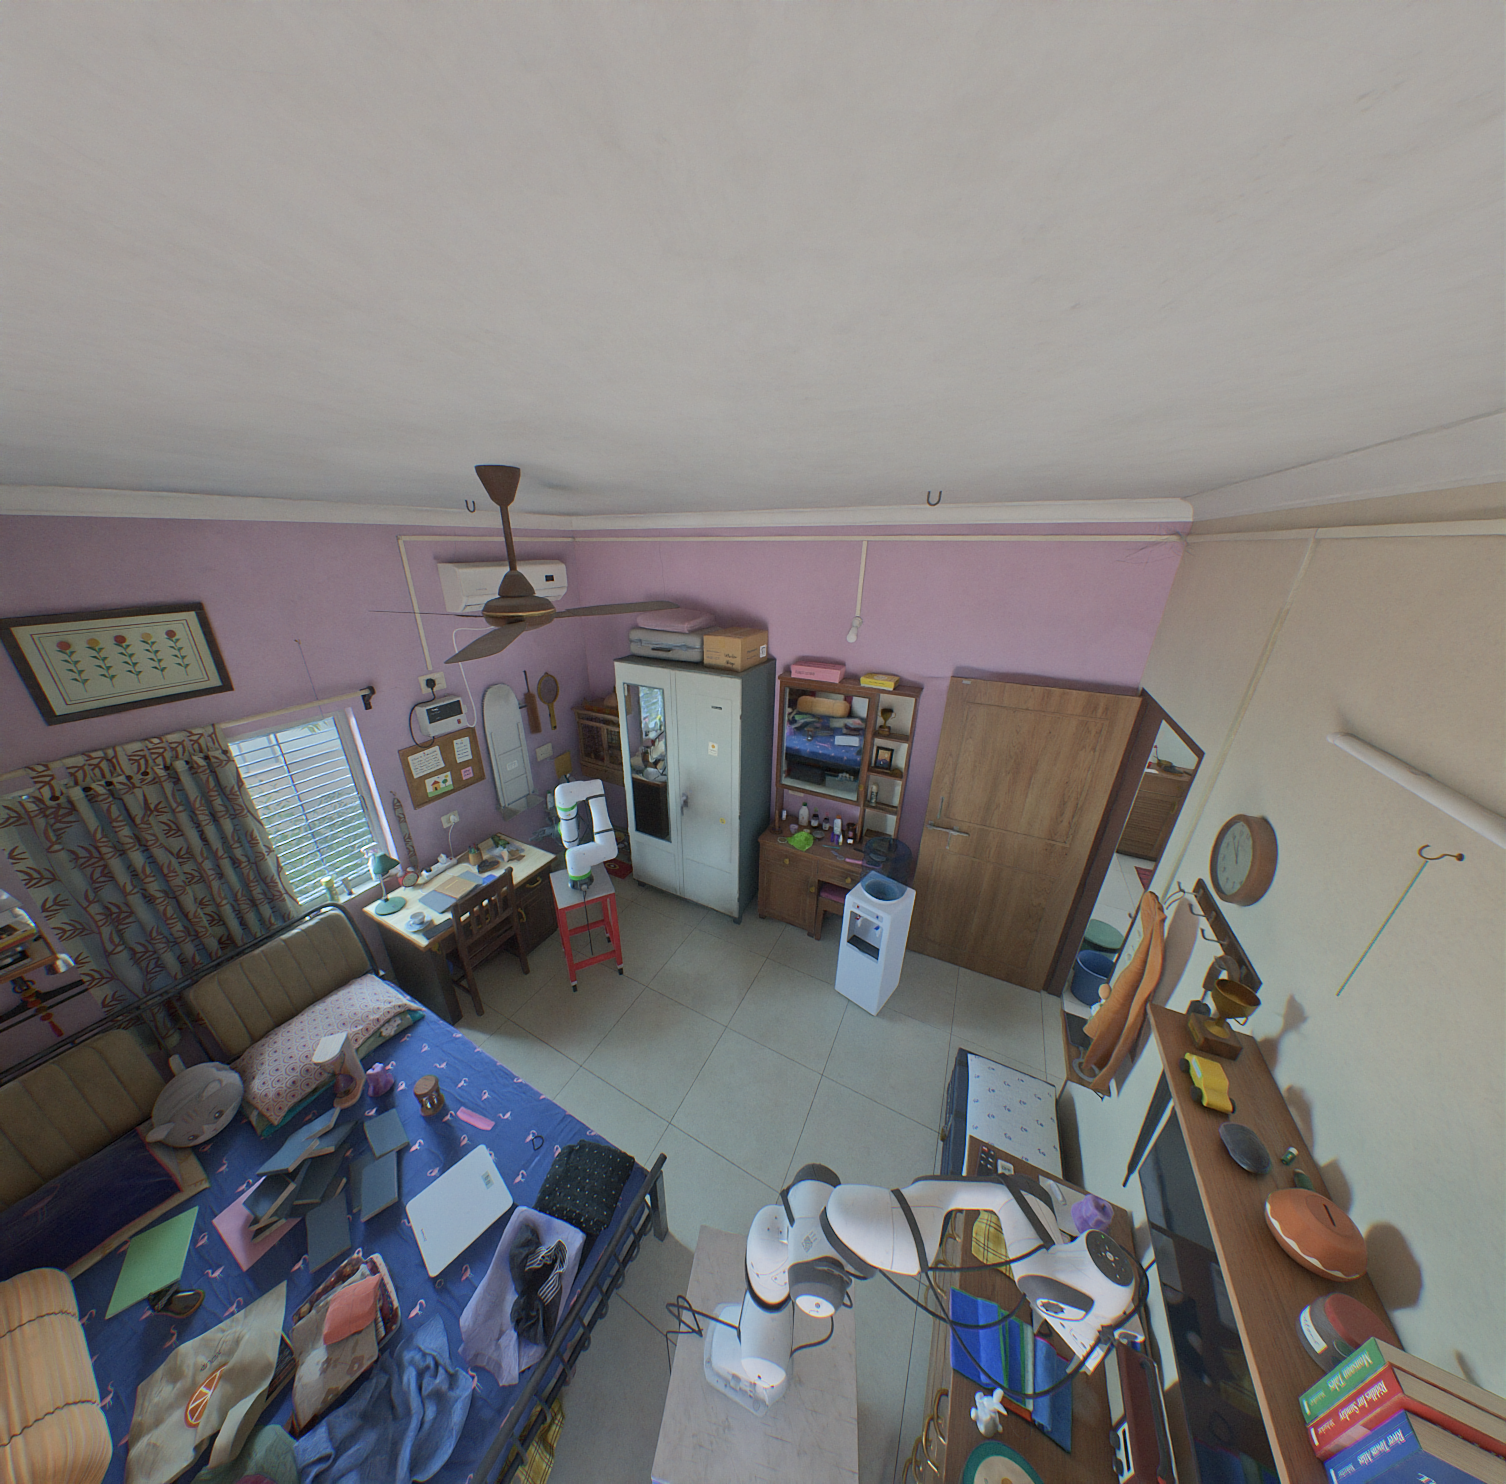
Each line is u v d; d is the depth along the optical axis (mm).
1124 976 1636
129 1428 1273
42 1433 1142
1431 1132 698
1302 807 1110
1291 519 1389
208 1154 1875
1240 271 370
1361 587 1063
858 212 310
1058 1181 1537
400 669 2883
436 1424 1291
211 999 2103
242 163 265
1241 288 395
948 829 3011
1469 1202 632
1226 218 310
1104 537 2310
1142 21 192
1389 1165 747
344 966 2522
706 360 563
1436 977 738
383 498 2215
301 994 2364
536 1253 1560
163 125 239
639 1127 2392
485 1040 2811
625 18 193
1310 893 1032
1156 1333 1220
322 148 256
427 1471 1222
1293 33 195
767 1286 950
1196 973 1401
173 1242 1623
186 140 249
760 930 3629
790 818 3693
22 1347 1268
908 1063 2694
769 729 3472
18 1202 1609
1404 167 264
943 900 3192
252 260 358
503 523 1387
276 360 554
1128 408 747
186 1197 1742
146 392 662
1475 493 834
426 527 2863
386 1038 2300
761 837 3453
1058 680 2607
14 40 195
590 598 3977
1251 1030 1123
